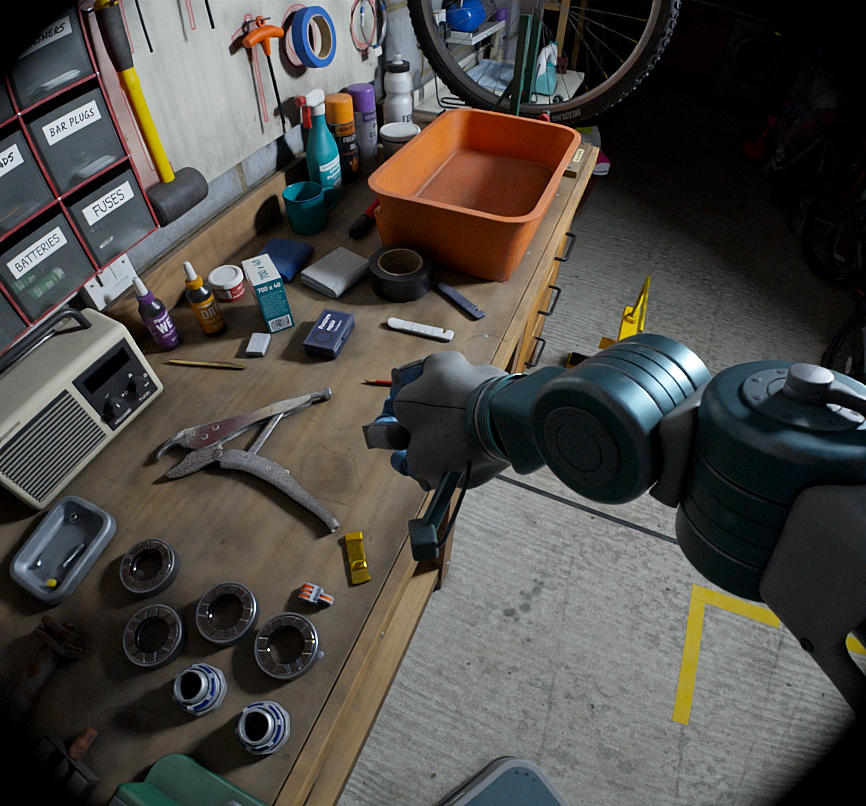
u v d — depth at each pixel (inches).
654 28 35.52
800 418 5.82
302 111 34.51
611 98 41.06
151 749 16.45
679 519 7.96
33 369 21.25
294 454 25.22
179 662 18.64
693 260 97.26
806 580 5.58
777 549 6.03
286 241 36.34
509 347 30.44
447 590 54.81
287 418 26.71
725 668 48.71
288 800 15.69
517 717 46.42
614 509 61.37
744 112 163.58
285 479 23.63
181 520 22.73
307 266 35.71
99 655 18.57
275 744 16.42
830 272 92.05
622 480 8.06
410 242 34.59
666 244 100.77
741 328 84.02
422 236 33.62
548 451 9.37
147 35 20.82
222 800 15.11
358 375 28.80
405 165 36.18
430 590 48.14
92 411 23.32
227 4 26.06
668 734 44.83
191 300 28.33
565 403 8.42
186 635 19.23
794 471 5.51
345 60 39.34
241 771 16.23
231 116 30.34
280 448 25.45
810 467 5.37
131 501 23.29
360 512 23.16
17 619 19.18
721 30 156.39
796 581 5.74
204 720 17.30
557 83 64.94
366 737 40.66
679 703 46.68
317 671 18.67
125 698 17.58
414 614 45.48
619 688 47.96
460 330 31.39
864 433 5.43
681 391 8.08
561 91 62.58
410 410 13.01
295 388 28.11
